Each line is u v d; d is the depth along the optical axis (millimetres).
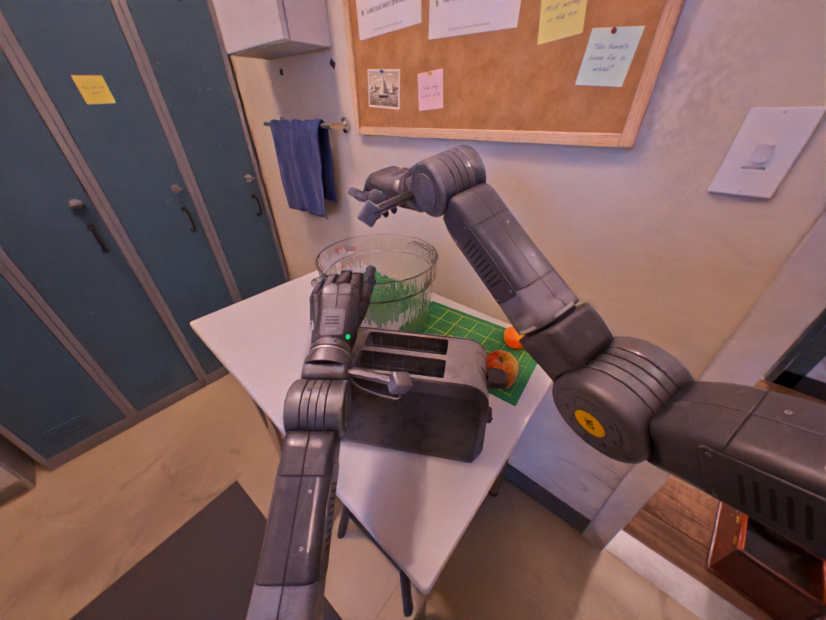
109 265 1143
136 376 1340
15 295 993
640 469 767
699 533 1032
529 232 708
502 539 1023
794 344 1490
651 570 950
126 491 1166
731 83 425
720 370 566
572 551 993
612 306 657
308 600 260
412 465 510
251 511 1097
